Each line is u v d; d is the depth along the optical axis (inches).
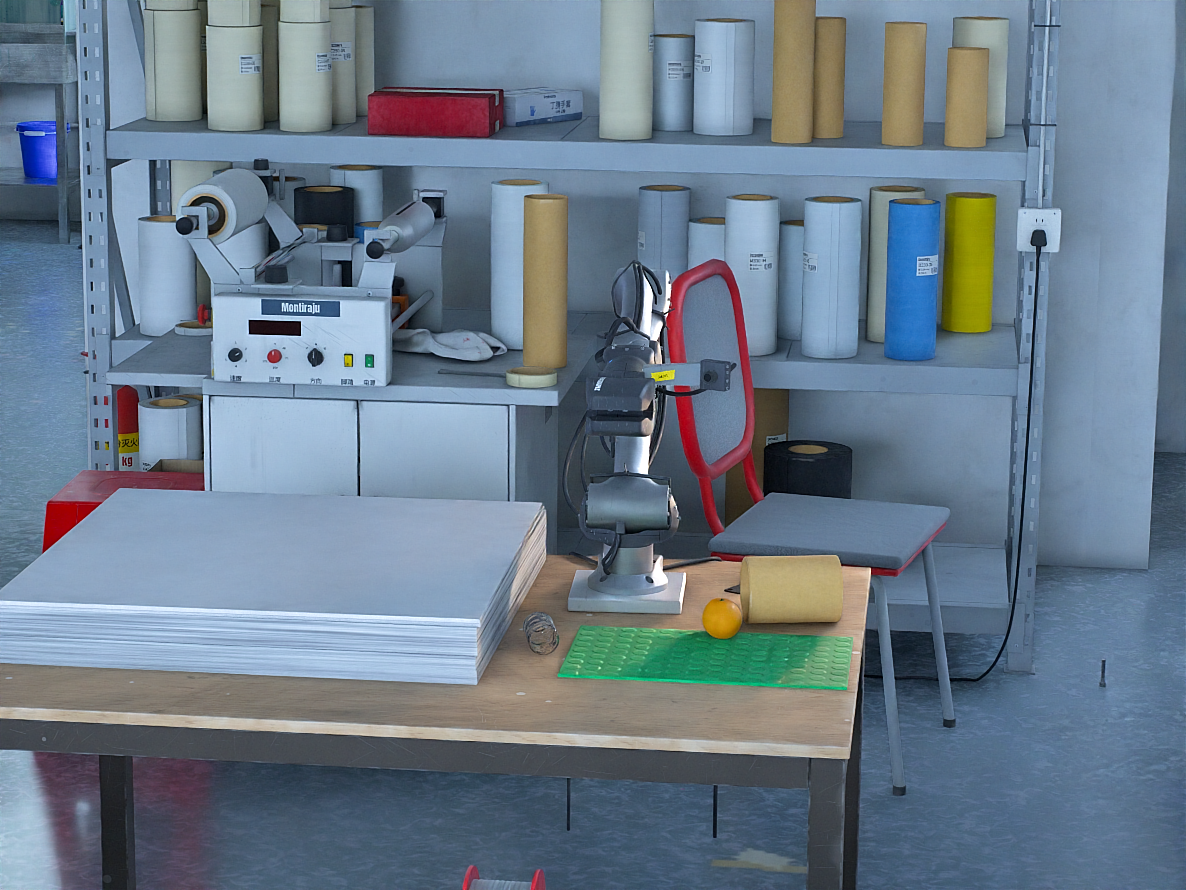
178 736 131.95
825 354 240.93
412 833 203.48
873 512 222.67
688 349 214.79
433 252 235.53
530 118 249.76
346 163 240.95
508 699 134.30
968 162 234.58
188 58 249.70
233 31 241.44
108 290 245.79
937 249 239.60
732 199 240.00
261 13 248.32
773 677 137.63
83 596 139.23
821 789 128.69
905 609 243.03
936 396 275.57
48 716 132.32
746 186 273.61
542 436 229.37
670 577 153.16
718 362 142.13
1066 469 275.50
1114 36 266.51
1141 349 272.23
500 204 227.30
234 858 198.32
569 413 280.36
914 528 217.82
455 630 136.08
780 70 237.45
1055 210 232.80
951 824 206.33
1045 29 231.04
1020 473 239.40
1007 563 263.16
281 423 216.78
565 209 220.10
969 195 254.84
